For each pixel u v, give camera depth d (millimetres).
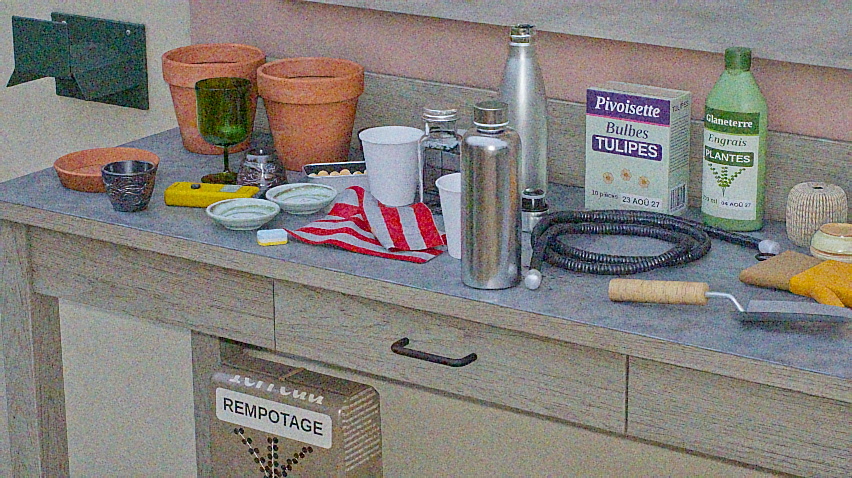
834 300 2420
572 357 2475
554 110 2941
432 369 2598
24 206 2897
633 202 2808
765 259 2595
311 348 2702
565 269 2603
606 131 2804
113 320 3575
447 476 3247
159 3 3335
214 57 3210
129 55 3389
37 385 3013
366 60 3117
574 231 2709
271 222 2803
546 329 2452
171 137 3236
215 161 3100
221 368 3234
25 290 2968
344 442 3112
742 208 2732
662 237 2708
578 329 2427
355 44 3121
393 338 2621
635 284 2461
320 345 2692
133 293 2863
